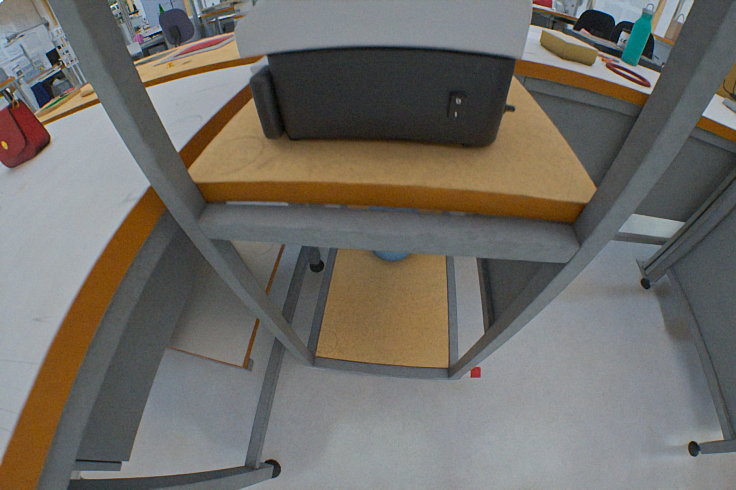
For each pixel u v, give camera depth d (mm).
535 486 560
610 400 674
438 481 612
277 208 256
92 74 125
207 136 345
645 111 125
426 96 215
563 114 600
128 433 322
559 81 513
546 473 578
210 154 278
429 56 187
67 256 197
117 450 290
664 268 803
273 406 767
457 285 1010
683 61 86
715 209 576
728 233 512
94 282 190
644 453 532
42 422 117
